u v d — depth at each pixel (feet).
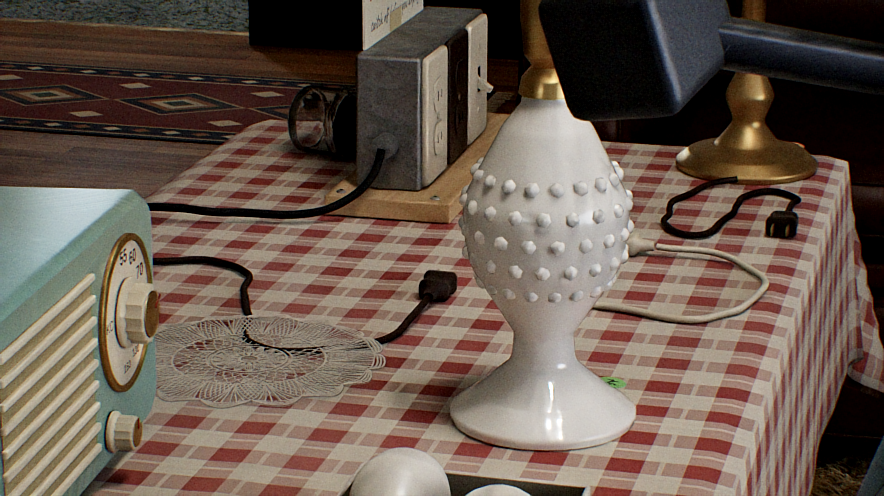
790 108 11.910
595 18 1.202
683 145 11.205
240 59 20.292
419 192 6.606
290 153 7.281
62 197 4.730
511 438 4.856
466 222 4.864
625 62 1.207
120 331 4.634
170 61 20.191
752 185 6.933
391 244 6.322
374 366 5.303
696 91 1.225
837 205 6.904
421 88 6.528
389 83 6.532
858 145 11.160
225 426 4.987
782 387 5.491
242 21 22.021
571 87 1.235
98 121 17.966
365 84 6.551
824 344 6.684
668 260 6.191
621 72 1.212
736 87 7.019
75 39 21.081
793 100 12.078
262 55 20.462
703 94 12.338
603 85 1.222
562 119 4.779
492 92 19.029
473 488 4.420
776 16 12.783
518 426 4.871
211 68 19.926
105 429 4.624
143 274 4.803
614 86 1.219
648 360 5.414
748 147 7.023
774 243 6.350
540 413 4.884
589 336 5.580
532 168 4.752
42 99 18.681
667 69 1.201
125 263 4.678
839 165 7.208
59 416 4.335
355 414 5.061
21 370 4.090
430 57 6.554
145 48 20.719
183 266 6.115
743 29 1.249
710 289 5.943
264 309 5.767
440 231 6.443
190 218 6.561
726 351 5.479
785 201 6.768
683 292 5.919
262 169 7.094
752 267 6.056
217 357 5.365
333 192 6.601
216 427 4.981
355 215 6.567
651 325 5.663
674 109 1.211
